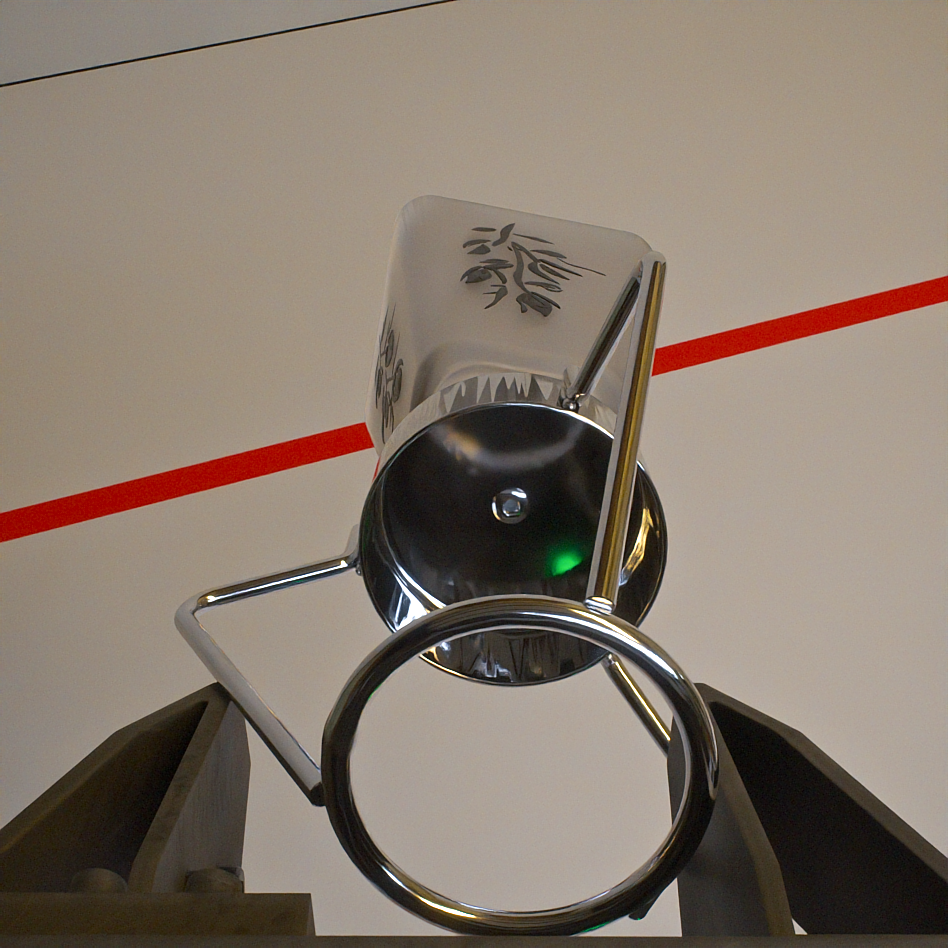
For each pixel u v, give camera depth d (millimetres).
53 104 755
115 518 640
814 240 747
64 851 129
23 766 582
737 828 114
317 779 119
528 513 183
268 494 651
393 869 120
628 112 782
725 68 803
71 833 129
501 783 593
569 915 121
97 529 636
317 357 689
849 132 786
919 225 757
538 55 798
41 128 747
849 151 779
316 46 789
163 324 692
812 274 736
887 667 631
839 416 694
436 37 799
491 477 182
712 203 754
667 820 590
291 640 617
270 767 589
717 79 799
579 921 120
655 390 694
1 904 83
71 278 702
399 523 184
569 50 802
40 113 752
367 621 624
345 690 113
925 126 793
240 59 781
